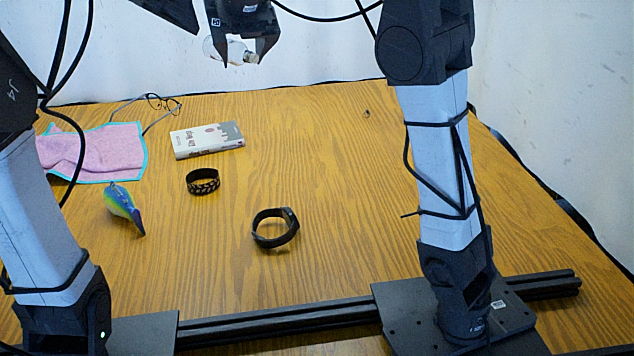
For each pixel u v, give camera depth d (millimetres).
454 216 532
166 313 679
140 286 773
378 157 1075
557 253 807
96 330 531
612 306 713
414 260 803
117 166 1053
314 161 1069
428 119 501
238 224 894
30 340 538
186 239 864
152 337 646
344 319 690
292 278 777
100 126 1220
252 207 936
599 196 834
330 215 908
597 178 835
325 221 894
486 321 587
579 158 873
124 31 1276
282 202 947
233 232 876
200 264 810
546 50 923
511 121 1090
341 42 1378
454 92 492
